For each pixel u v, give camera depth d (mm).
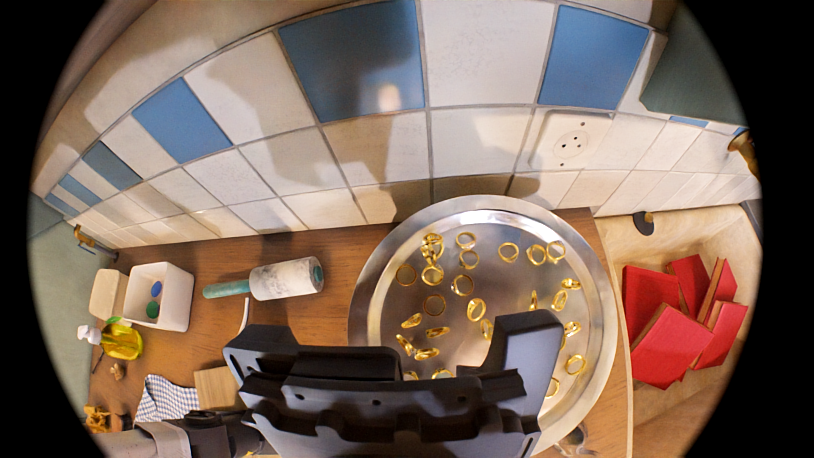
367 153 260
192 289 394
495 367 75
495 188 317
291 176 288
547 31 133
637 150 227
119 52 106
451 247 262
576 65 152
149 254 466
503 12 127
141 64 127
